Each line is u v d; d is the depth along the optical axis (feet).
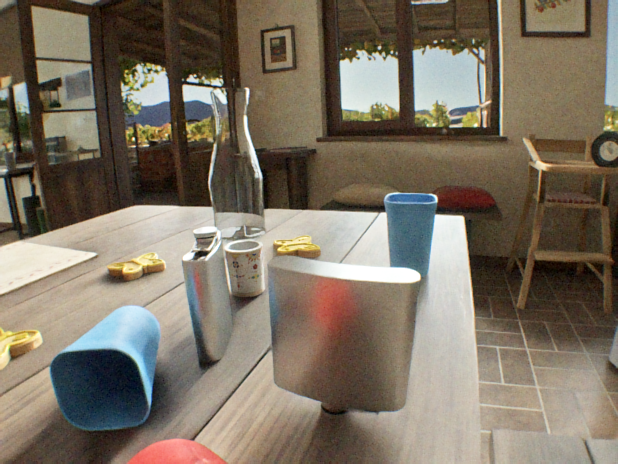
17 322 1.230
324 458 0.681
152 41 18.606
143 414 0.774
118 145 11.406
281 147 9.009
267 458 0.685
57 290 1.526
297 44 8.205
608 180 5.365
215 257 1.022
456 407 0.790
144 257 1.815
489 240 7.879
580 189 6.925
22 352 1.028
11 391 0.852
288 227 2.411
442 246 1.900
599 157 4.941
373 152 8.284
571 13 6.095
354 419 0.784
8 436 0.702
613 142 4.793
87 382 0.840
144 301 1.412
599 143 4.894
